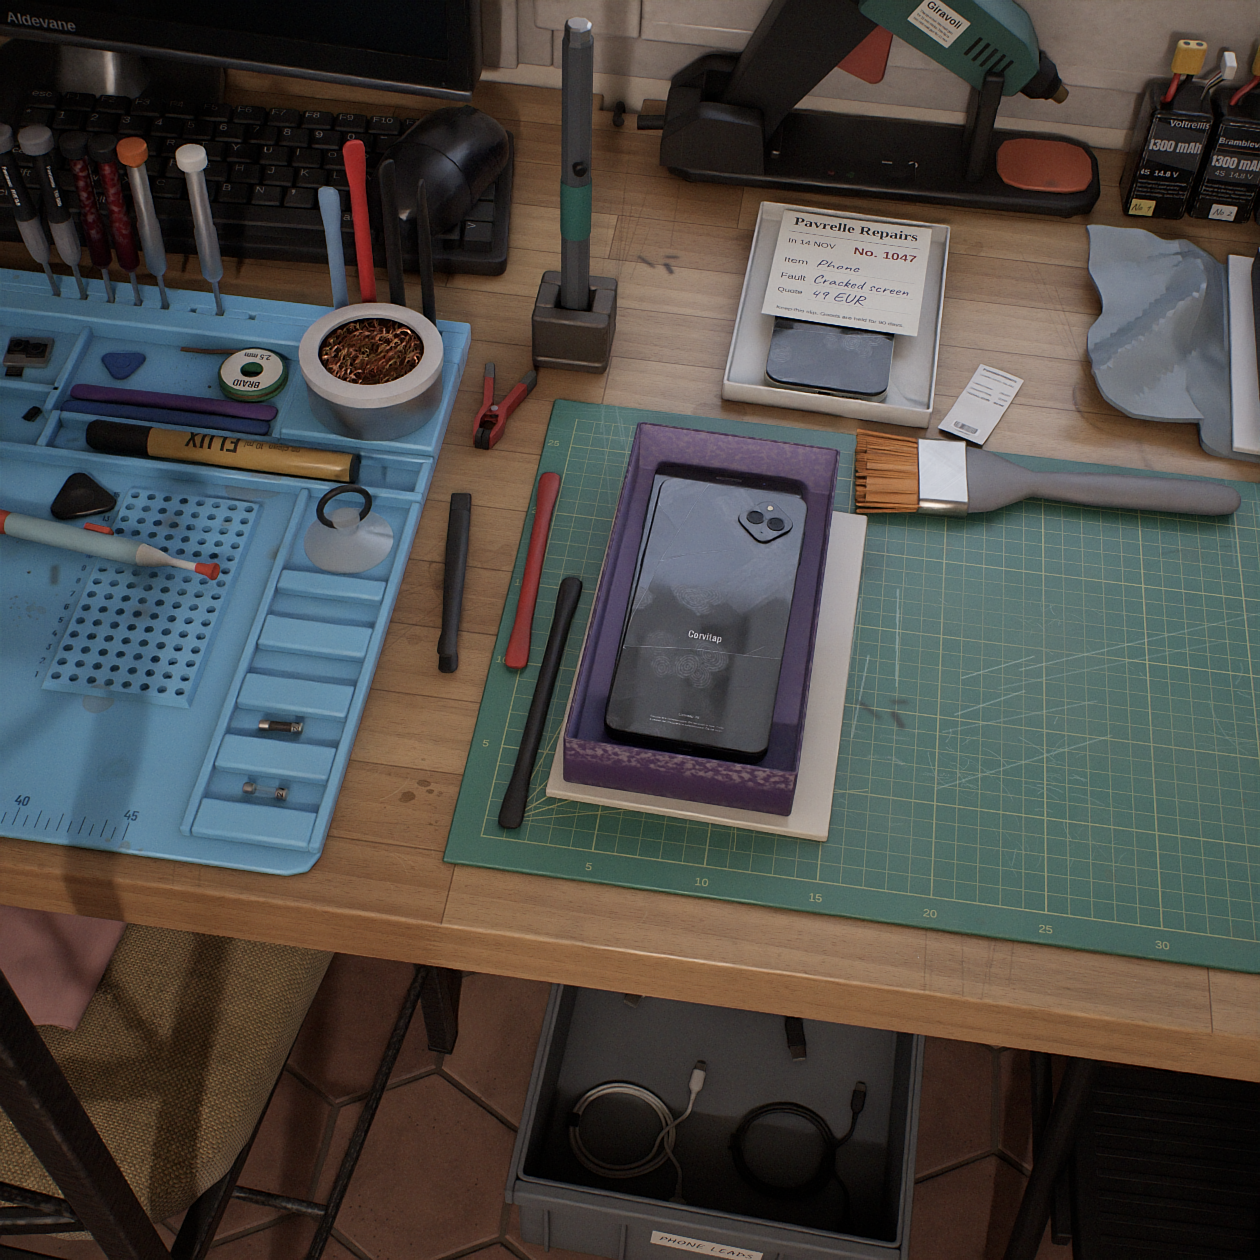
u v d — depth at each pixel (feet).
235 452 3.057
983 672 2.866
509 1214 4.819
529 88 3.857
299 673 2.819
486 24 3.753
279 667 2.825
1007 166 3.647
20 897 2.664
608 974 2.596
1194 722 2.816
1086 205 3.601
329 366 3.057
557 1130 4.923
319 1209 4.287
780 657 2.761
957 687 2.845
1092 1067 4.020
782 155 3.663
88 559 2.954
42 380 3.220
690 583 2.847
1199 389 3.269
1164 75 3.576
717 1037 5.114
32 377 3.224
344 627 2.857
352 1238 4.760
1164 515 3.099
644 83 3.837
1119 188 3.699
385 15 3.329
